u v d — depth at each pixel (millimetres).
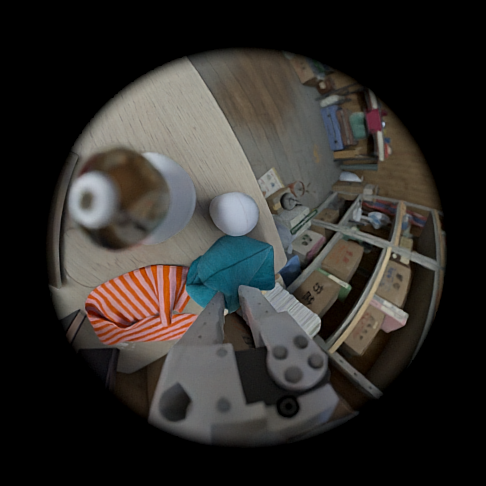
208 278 85
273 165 934
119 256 92
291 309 327
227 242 108
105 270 85
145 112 52
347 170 1472
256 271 121
